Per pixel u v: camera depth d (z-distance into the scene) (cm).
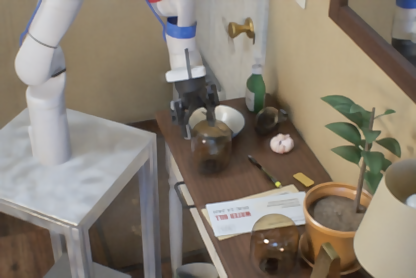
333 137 166.3
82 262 164.8
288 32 181.8
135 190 285.5
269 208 160.3
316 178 170.2
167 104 326.1
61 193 166.0
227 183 168.1
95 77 305.4
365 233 114.6
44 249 258.0
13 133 185.2
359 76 148.5
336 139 164.9
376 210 111.4
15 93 297.3
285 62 187.4
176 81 163.2
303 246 148.9
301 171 172.3
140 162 182.1
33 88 165.4
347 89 155.0
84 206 162.4
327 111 167.1
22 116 191.8
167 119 189.5
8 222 269.2
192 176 170.1
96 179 170.5
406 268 109.3
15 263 251.8
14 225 268.0
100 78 306.5
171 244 217.7
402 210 106.1
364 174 132.4
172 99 325.4
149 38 302.7
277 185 166.4
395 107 136.3
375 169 125.8
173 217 210.0
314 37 166.9
